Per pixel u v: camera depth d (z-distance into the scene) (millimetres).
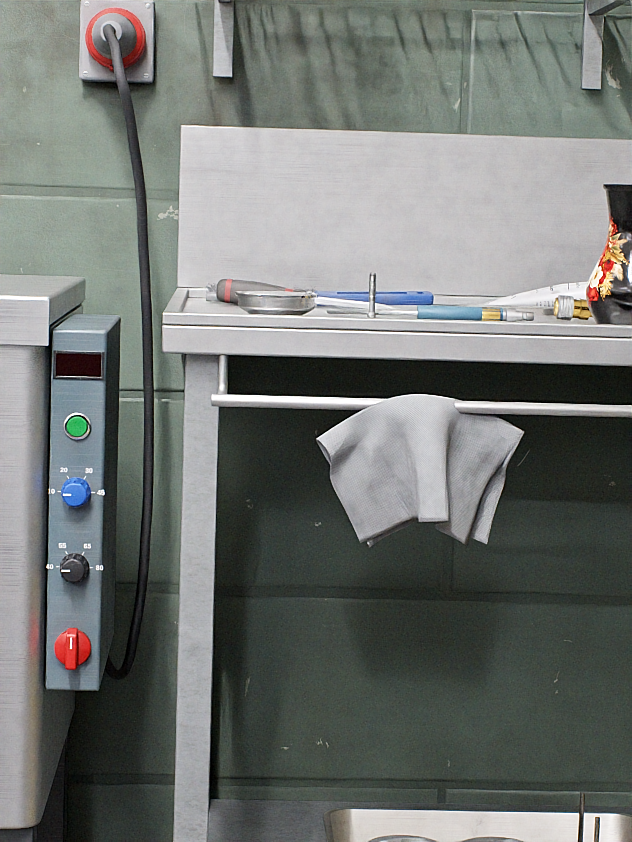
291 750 2795
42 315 2109
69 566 2131
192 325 2117
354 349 2124
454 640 2790
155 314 2731
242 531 2764
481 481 2101
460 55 2717
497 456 2097
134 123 2435
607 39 2721
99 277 2724
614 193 2190
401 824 2539
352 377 2750
